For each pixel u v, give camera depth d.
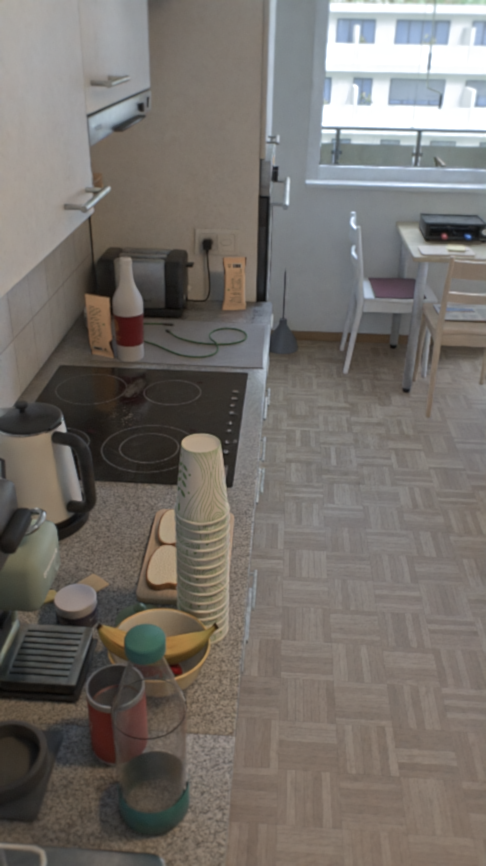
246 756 2.045
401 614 2.546
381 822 1.882
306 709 2.188
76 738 1.007
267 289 2.646
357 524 3.000
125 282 2.014
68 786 0.944
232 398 1.908
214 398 1.910
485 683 2.285
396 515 3.059
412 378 4.046
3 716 1.037
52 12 1.022
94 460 1.633
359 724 2.144
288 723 2.143
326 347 4.631
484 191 4.217
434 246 3.810
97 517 1.454
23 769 0.946
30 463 1.318
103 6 1.289
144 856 0.865
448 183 4.307
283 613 2.542
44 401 1.880
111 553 1.357
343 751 2.064
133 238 2.516
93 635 1.176
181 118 2.328
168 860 0.863
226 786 0.947
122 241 2.524
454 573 2.741
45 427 1.311
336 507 3.103
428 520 3.032
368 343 4.700
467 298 3.527
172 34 2.220
